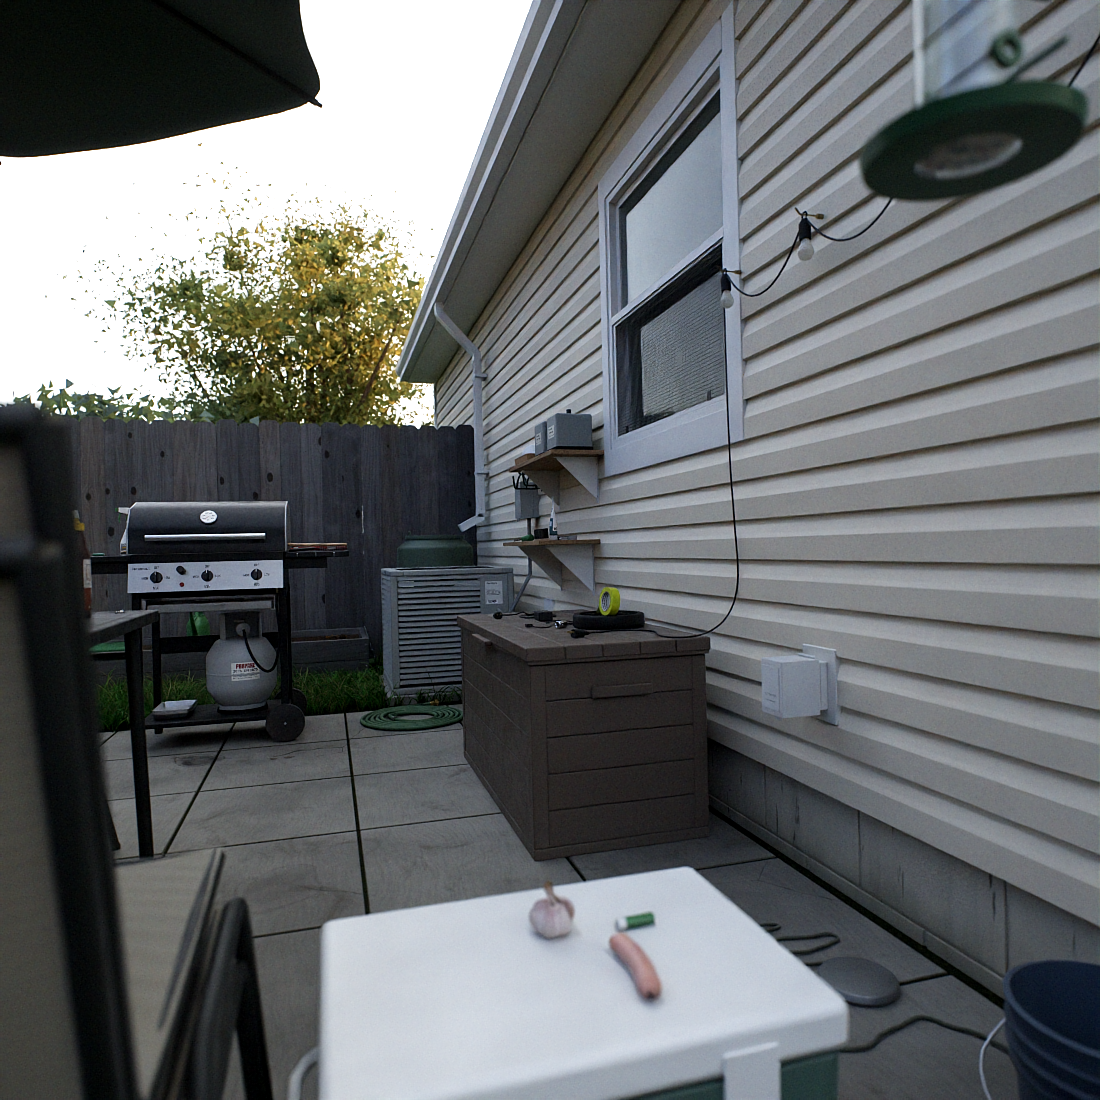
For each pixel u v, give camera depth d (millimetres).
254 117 2056
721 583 2352
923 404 1555
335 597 5858
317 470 5824
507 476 5077
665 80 2642
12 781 393
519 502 4343
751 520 2202
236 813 2541
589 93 3020
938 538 1514
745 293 2083
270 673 3609
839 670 1828
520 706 2212
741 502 2228
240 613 3729
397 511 5989
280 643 3457
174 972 668
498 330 5221
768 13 2045
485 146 3564
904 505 1601
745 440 2215
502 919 975
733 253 2229
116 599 5443
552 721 2107
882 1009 1396
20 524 392
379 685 4531
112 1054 440
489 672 2634
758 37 2083
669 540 2702
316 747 3379
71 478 388
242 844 2272
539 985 826
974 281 1416
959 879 1517
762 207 2085
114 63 1870
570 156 3503
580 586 3688
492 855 2140
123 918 761
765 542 2111
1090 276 1216
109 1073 440
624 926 935
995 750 1397
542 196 3895
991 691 1416
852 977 1457
